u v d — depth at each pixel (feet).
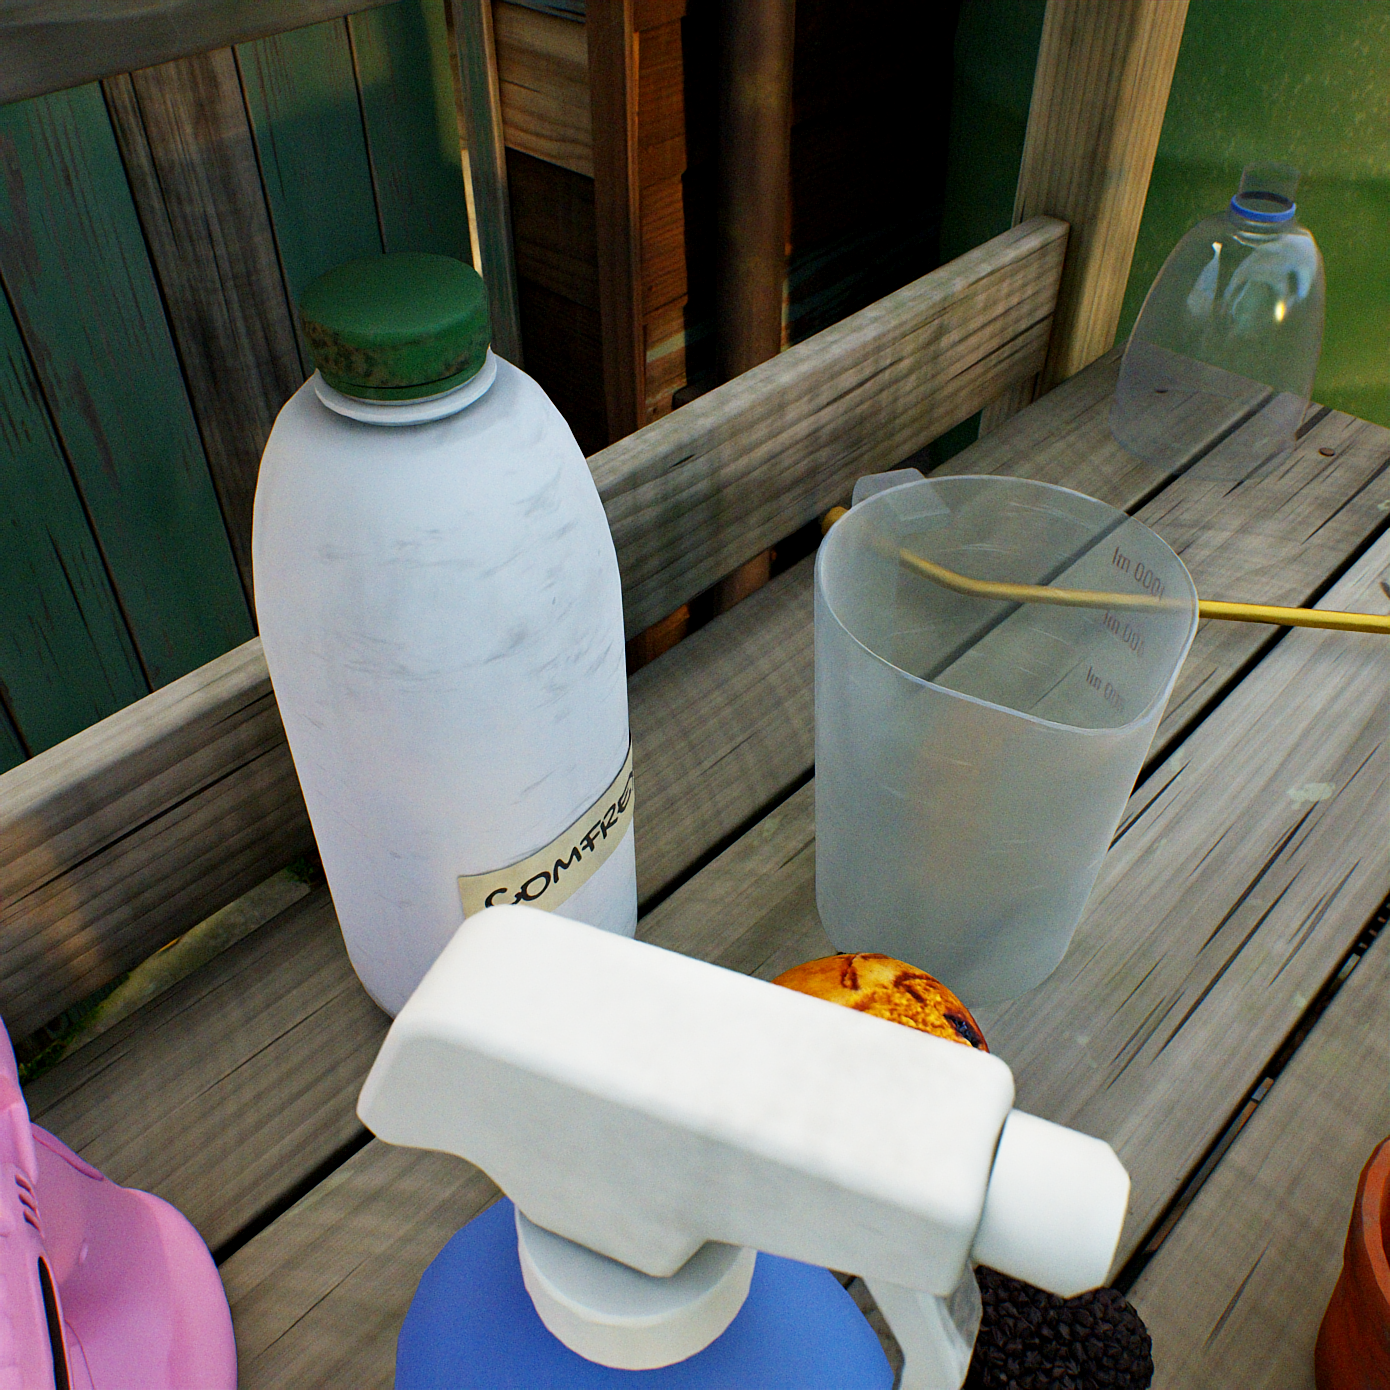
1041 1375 1.107
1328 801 1.741
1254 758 1.801
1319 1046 1.466
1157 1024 1.489
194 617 4.298
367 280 1.023
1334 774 1.778
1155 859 1.669
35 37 0.664
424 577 1.022
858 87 4.699
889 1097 0.489
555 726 1.165
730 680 1.930
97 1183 1.206
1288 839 1.692
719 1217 0.525
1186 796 1.750
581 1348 0.614
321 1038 1.485
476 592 1.040
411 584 1.023
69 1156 1.132
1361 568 2.118
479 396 1.035
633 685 1.924
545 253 4.573
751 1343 0.660
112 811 1.427
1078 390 2.548
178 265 3.766
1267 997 1.515
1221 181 3.484
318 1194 1.348
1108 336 2.637
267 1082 1.444
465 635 1.050
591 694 1.195
